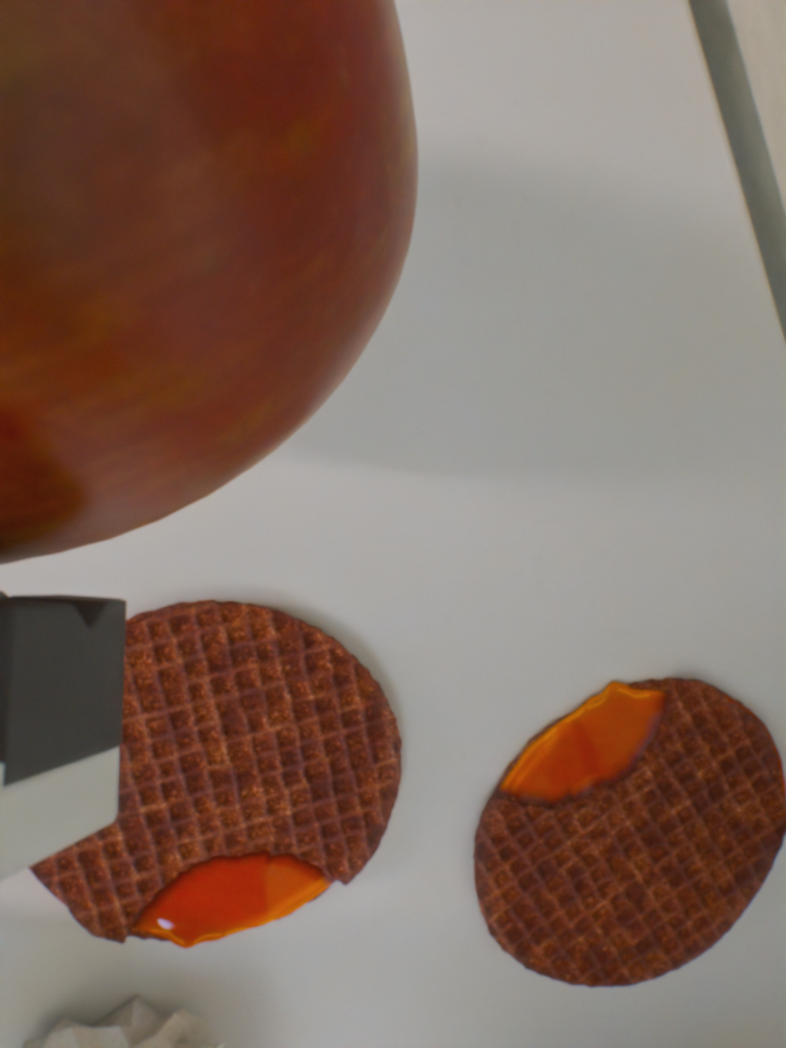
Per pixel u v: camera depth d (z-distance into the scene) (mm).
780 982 353
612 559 300
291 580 279
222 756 283
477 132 262
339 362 75
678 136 275
